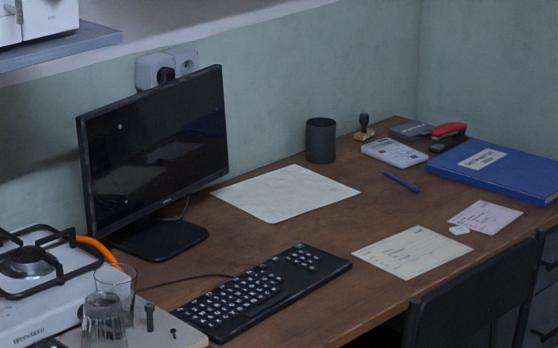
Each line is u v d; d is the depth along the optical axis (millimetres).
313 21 2682
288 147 2718
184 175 2280
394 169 2611
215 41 2473
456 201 2420
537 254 2133
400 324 2546
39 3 1673
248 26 2534
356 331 1927
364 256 2180
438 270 2113
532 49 2717
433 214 2359
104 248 2072
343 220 2348
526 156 2597
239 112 2574
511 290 2103
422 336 1920
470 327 2038
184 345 1778
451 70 2927
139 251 2217
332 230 2303
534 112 2751
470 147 2668
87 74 2249
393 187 2508
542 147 2754
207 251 2231
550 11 2655
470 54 2868
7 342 1735
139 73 2318
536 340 2455
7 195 2178
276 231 2309
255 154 2642
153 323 1821
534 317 2425
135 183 2167
